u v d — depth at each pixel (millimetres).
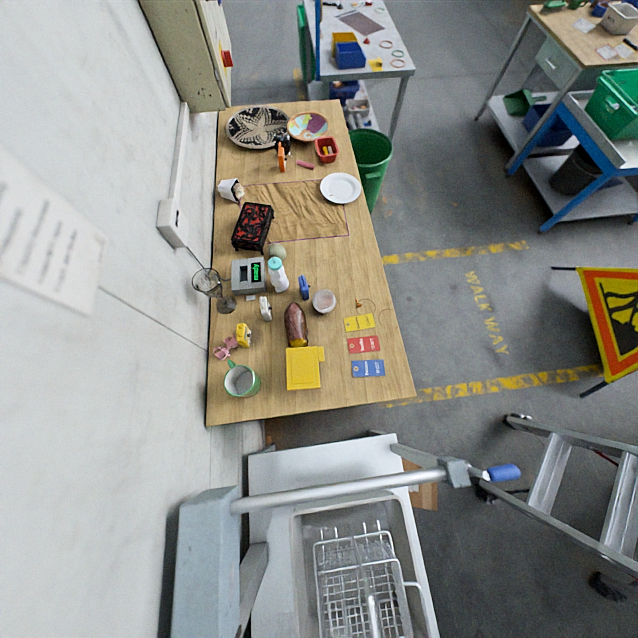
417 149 2493
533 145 2065
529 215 2184
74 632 317
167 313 613
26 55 341
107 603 367
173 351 620
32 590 279
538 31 3431
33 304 313
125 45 568
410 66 1610
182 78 788
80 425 357
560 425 1546
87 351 382
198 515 503
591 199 2046
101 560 365
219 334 834
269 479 1001
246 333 776
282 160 1069
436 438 1511
